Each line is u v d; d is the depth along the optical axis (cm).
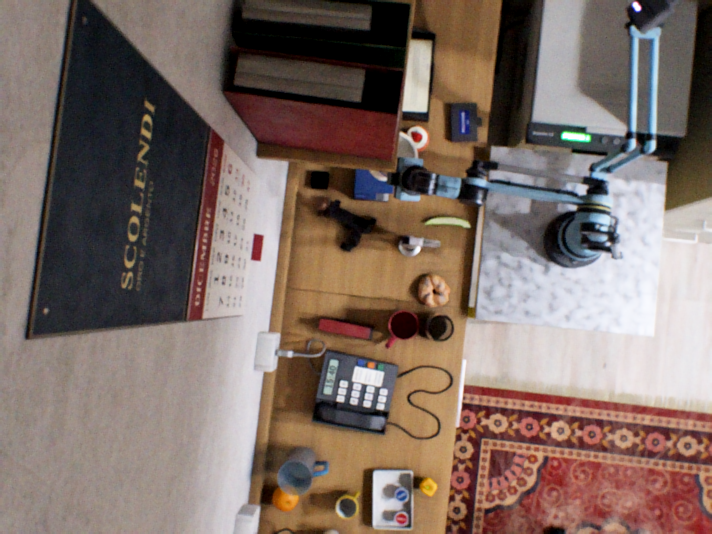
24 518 53.8
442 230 174.0
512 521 256.7
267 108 102.7
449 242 173.8
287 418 173.0
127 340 72.3
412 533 170.4
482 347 261.1
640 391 258.0
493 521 257.0
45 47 49.1
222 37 96.5
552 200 127.1
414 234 174.2
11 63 45.1
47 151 51.0
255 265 142.3
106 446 69.6
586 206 123.3
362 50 98.9
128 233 68.2
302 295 174.5
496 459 258.2
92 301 61.4
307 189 175.9
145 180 71.4
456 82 175.8
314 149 127.2
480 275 169.5
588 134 173.8
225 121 103.6
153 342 81.0
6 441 49.8
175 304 87.1
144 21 67.1
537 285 168.8
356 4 98.5
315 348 173.7
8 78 44.9
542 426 258.1
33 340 52.1
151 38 69.5
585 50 171.4
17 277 48.8
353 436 172.2
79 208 56.7
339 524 171.2
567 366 259.5
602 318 167.8
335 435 172.3
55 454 58.1
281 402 173.3
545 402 258.6
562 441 257.6
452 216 174.1
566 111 170.8
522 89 188.7
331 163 128.5
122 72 62.4
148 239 74.3
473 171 125.6
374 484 170.6
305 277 174.7
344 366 167.6
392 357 172.8
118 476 74.1
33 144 48.9
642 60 170.7
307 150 128.7
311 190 175.8
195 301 95.7
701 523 254.1
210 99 93.9
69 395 59.5
